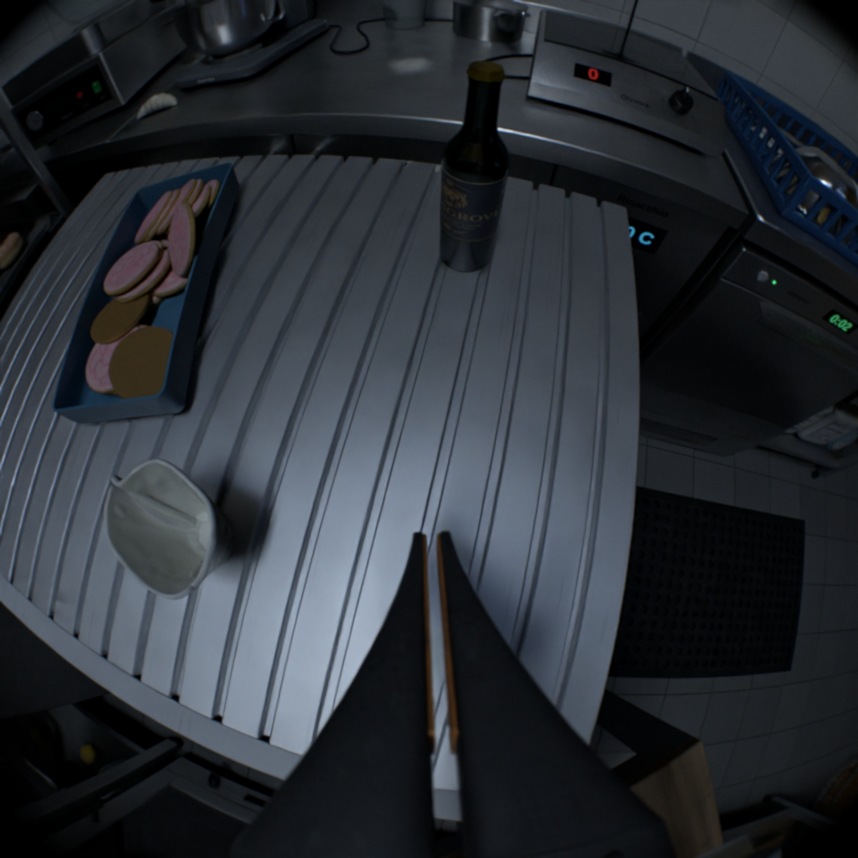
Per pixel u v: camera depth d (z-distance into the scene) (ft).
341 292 1.212
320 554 0.932
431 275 1.229
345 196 1.373
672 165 1.441
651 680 3.124
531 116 1.511
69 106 1.521
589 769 0.184
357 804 0.170
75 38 1.047
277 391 1.081
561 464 1.021
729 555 3.540
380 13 2.181
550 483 1.017
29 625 0.789
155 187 1.255
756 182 1.538
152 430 1.034
